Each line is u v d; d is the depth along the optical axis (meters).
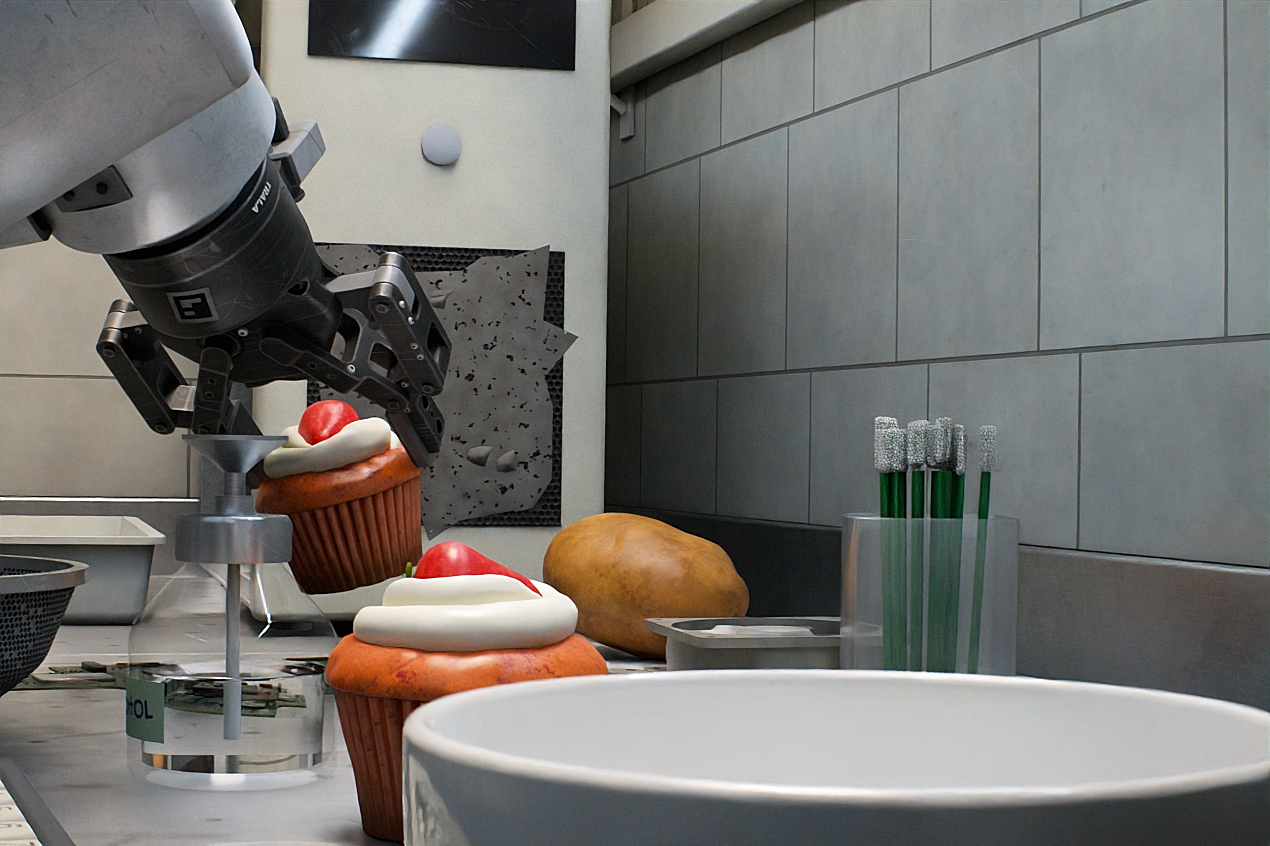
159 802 0.580
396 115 1.102
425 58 1.105
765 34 1.276
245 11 1.382
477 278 1.112
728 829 0.188
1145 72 0.871
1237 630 0.793
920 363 1.071
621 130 1.527
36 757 0.655
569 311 1.129
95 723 0.739
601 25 1.134
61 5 0.572
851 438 1.150
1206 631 0.813
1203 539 0.827
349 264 1.093
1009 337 0.982
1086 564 0.901
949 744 0.283
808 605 1.187
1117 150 0.892
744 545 1.281
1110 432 0.896
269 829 0.544
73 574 0.655
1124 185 0.887
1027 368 0.966
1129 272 0.883
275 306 0.809
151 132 0.617
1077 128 0.924
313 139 0.863
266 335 0.813
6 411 1.509
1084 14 0.919
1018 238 0.975
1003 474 0.986
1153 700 0.264
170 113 0.612
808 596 1.187
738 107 1.317
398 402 0.843
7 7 0.569
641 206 1.494
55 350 1.521
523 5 1.120
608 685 0.277
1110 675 0.881
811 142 1.207
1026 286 0.967
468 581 0.532
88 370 1.529
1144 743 0.265
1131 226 0.881
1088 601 0.899
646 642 0.951
